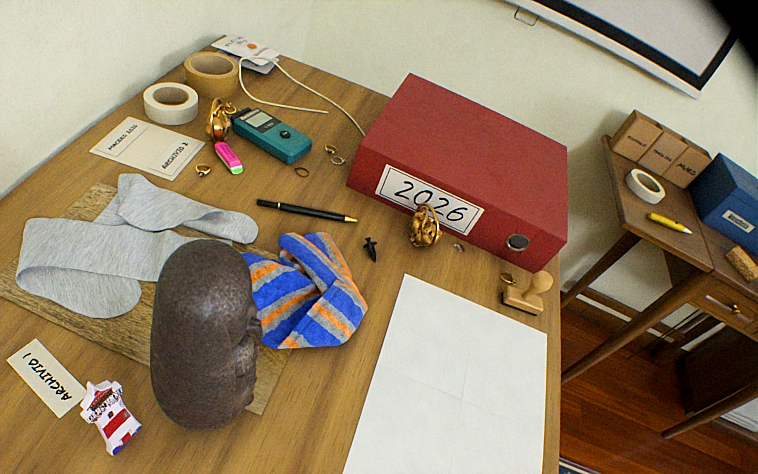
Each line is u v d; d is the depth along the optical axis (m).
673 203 1.119
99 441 0.364
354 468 0.404
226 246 0.286
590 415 1.581
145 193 0.517
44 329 0.408
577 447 1.487
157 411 0.392
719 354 1.614
